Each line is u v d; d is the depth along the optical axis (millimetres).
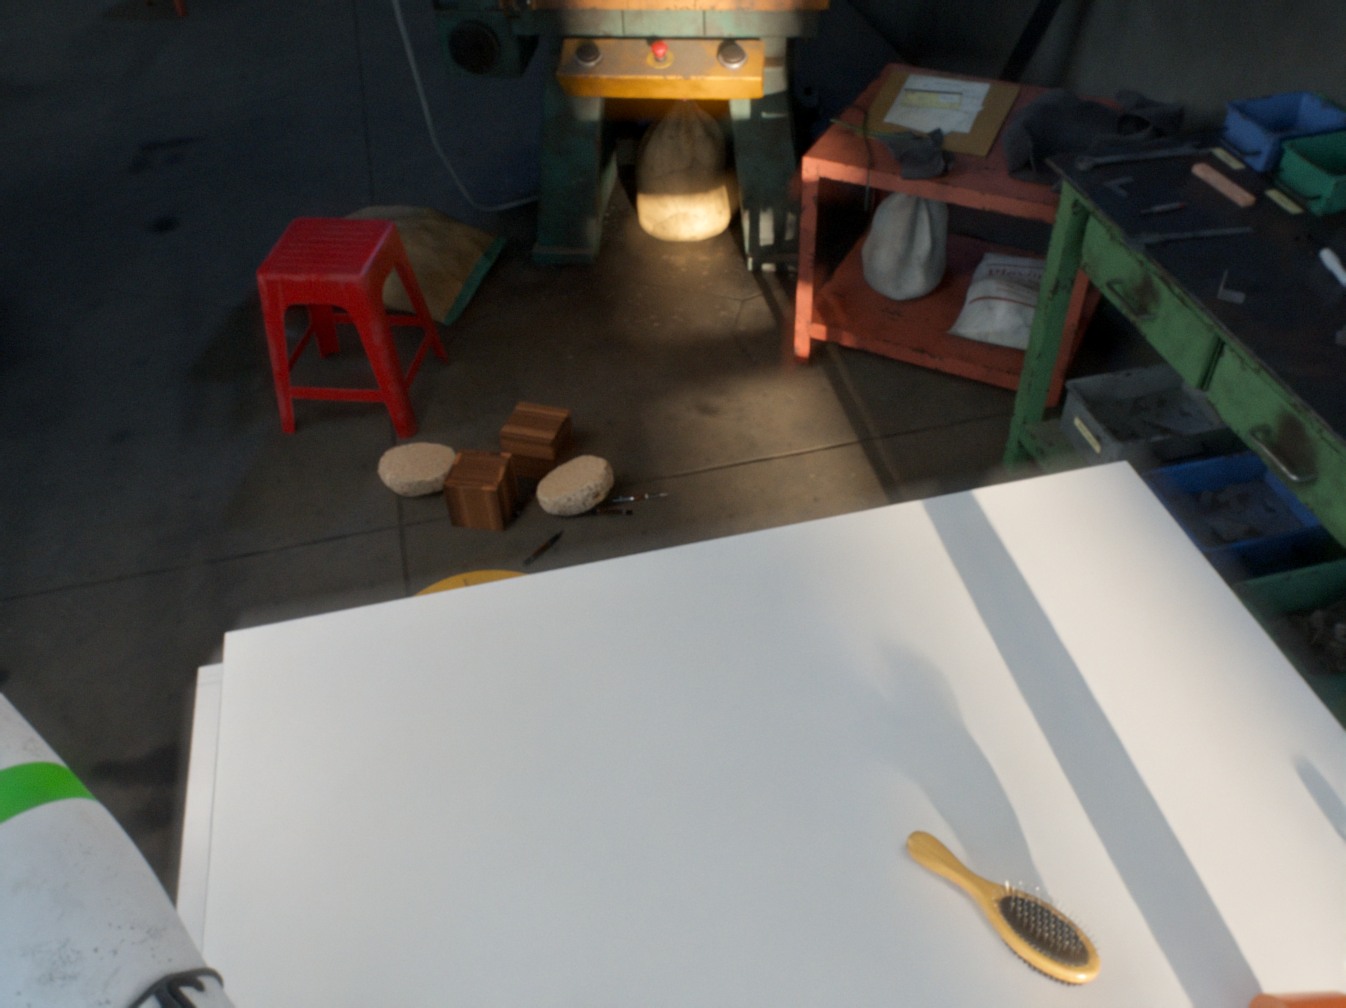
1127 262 2114
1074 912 1184
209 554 2661
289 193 3947
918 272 3031
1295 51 2535
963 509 1628
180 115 4447
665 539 2645
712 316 3306
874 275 3072
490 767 1339
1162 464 2475
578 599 1528
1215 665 1410
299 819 1297
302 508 2766
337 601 2538
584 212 3446
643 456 2863
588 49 3052
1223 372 1901
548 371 3138
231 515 2757
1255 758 1311
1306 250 1988
